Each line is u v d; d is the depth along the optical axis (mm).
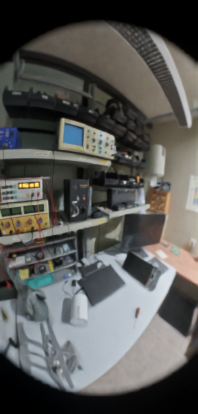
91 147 454
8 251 436
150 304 557
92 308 554
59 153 402
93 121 574
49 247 701
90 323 459
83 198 569
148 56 216
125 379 346
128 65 508
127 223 955
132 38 154
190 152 971
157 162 971
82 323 434
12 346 200
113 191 759
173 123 1085
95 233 1180
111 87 790
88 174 832
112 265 961
